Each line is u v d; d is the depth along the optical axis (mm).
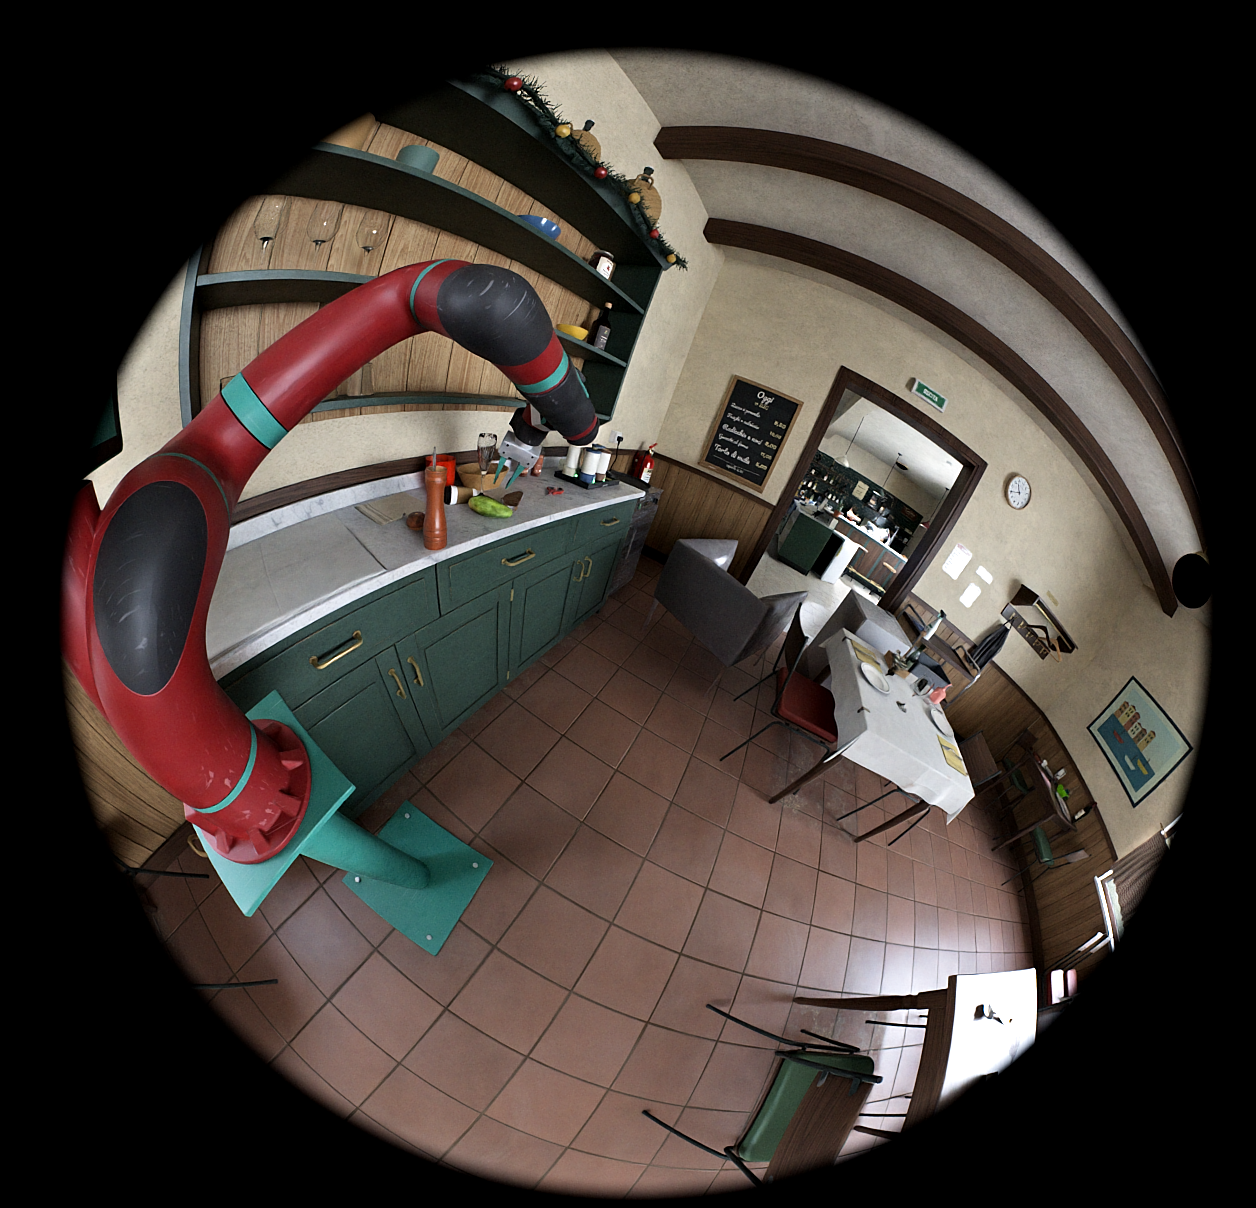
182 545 65
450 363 733
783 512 2416
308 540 513
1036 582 1404
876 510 6906
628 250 769
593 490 1386
